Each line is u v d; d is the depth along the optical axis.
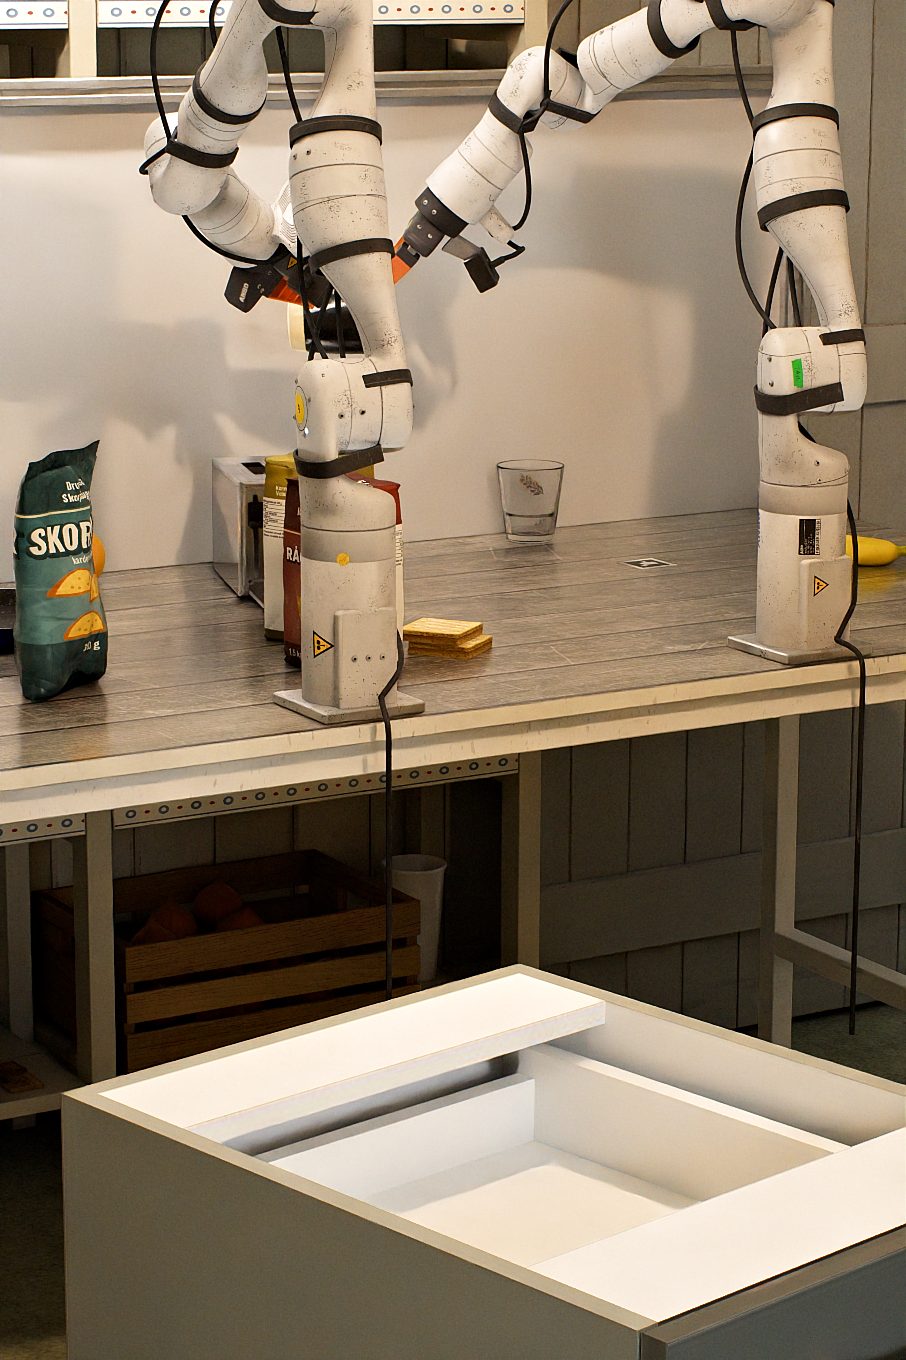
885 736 4.798
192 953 4.170
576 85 3.708
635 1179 2.238
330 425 3.153
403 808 4.665
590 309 4.233
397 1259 1.875
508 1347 1.816
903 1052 4.698
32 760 3.055
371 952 4.310
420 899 4.512
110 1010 4.122
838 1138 2.140
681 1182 2.210
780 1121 2.175
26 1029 4.357
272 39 4.337
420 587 3.874
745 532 4.240
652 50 3.599
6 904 4.309
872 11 4.544
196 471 3.993
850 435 4.663
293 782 3.185
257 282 3.651
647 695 3.364
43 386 3.871
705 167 4.280
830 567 3.478
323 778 3.201
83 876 4.082
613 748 4.558
